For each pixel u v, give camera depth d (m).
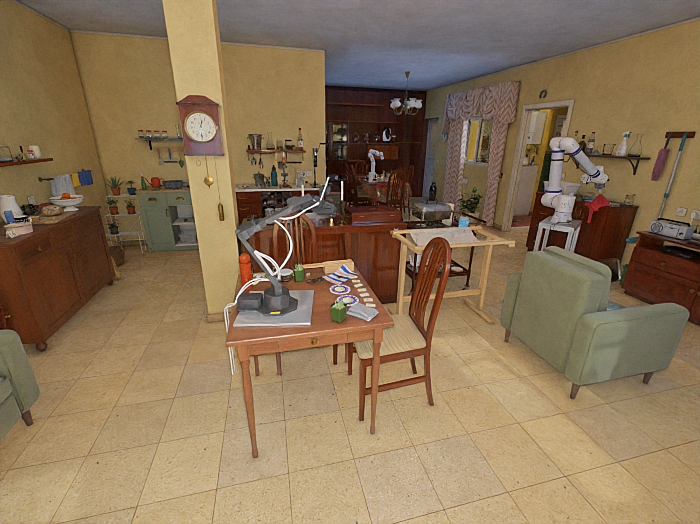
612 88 3.974
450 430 1.877
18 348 1.718
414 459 1.703
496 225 6.159
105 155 4.403
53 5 3.177
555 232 4.387
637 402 2.104
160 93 4.324
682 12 3.063
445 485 1.578
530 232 4.809
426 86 7.698
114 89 4.193
